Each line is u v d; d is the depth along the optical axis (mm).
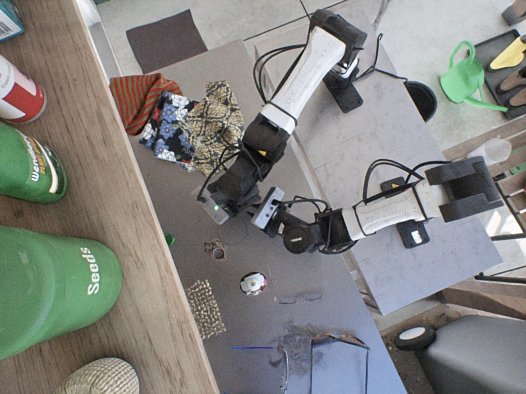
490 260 929
